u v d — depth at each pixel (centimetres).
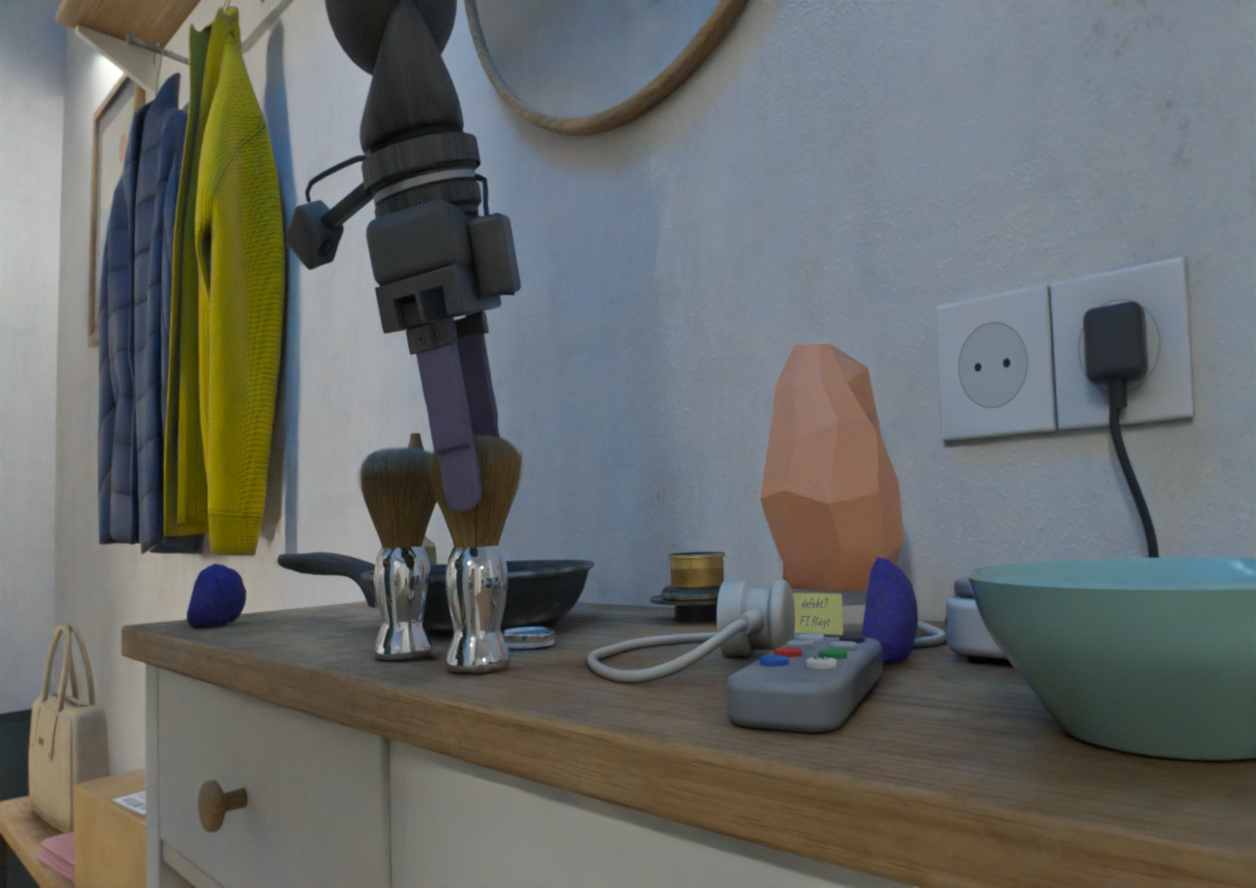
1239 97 49.2
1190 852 19.1
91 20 173.6
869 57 66.9
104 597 214.1
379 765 47.6
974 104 60.9
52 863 125.7
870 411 57.4
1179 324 50.7
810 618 55.6
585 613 76.1
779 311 72.5
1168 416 51.0
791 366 60.8
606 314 87.3
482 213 102.6
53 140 259.4
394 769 47.2
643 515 83.1
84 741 139.9
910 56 64.4
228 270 129.8
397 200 44.0
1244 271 48.9
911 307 64.1
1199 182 50.7
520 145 97.8
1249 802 21.1
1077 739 28.1
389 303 42.2
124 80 206.1
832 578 56.1
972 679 39.2
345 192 127.1
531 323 95.7
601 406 87.5
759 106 74.4
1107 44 54.5
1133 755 25.9
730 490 75.8
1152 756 25.6
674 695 38.8
